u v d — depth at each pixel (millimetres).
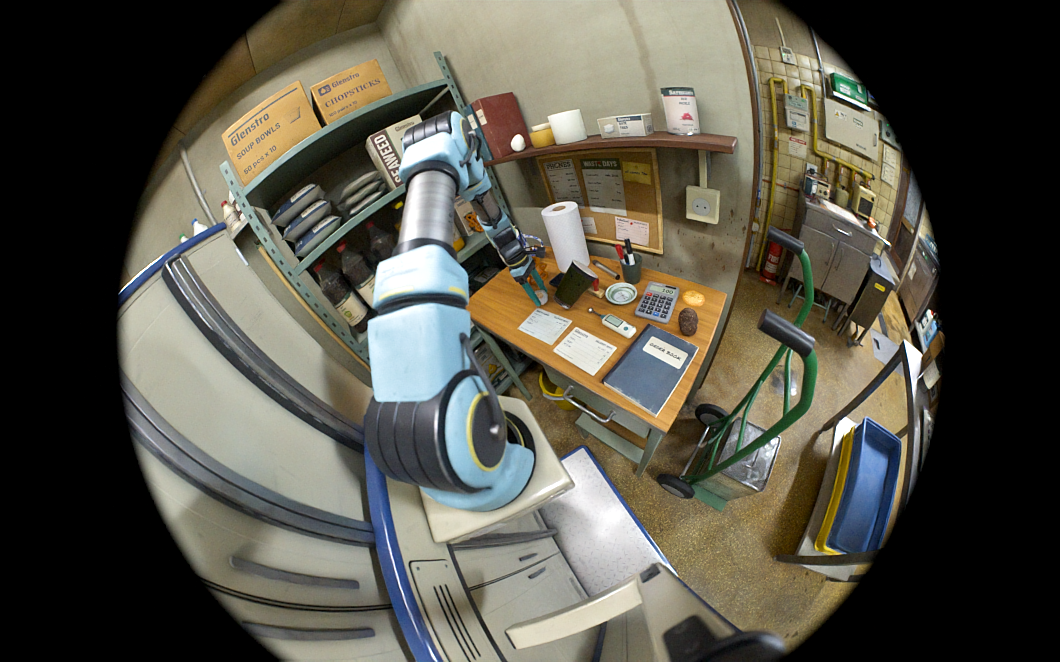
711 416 935
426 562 185
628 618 388
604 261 876
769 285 1396
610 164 598
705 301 608
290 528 98
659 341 566
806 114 401
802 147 624
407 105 652
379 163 645
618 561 660
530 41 386
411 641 83
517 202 1026
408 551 180
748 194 383
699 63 226
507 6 287
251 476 97
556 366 637
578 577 656
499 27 368
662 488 923
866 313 574
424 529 232
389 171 662
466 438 177
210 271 112
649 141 358
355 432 263
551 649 209
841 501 254
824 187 600
